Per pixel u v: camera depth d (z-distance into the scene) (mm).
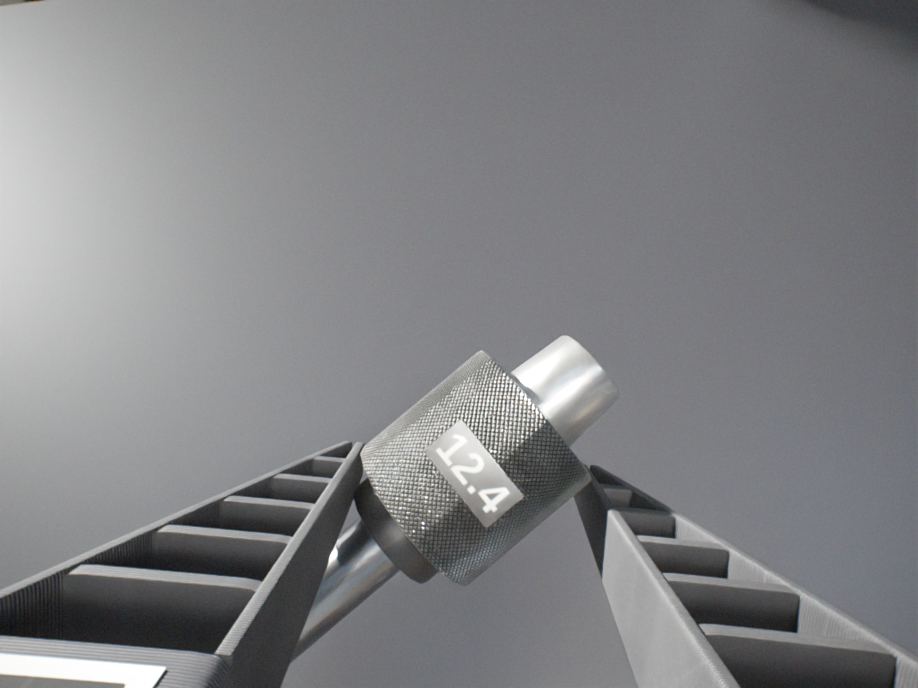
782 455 198
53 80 248
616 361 209
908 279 233
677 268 229
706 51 285
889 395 211
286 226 225
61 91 246
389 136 248
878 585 182
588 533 112
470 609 171
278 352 202
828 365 214
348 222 228
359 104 255
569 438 110
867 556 186
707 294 224
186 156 236
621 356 210
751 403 206
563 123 258
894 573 184
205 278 213
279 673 72
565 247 229
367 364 202
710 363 211
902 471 199
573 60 276
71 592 66
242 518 90
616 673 167
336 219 228
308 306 210
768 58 285
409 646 166
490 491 99
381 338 207
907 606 180
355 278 217
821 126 268
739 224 240
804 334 219
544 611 172
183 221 223
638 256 230
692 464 195
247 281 213
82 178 228
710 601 78
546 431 100
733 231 238
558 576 177
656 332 215
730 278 228
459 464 99
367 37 273
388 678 162
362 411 195
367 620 168
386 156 243
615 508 102
